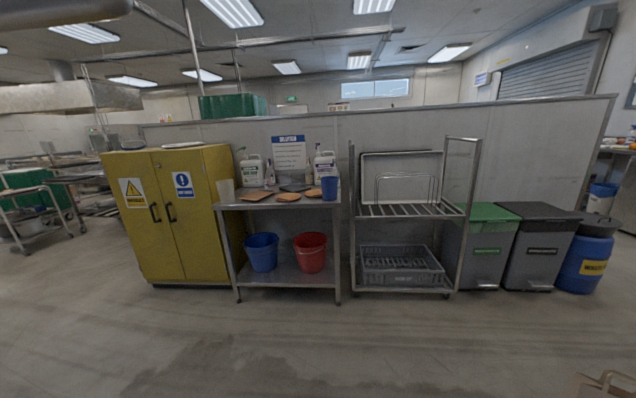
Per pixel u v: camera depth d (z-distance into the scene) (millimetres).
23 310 1896
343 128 1884
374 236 2177
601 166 3258
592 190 2914
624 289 1748
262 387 1227
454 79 6995
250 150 2018
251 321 1655
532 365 1257
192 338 1545
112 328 1664
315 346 1438
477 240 1653
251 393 1202
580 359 1274
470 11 3701
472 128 1793
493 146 1821
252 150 2017
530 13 3904
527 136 1775
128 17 3272
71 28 3311
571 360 1271
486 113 1750
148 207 1751
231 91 7719
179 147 1655
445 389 1169
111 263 2531
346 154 1951
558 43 3517
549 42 3667
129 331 1630
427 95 7205
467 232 1638
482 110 1746
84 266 2502
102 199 5234
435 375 1236
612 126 3115
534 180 1876
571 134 1742
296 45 4774
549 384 1165
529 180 1879
